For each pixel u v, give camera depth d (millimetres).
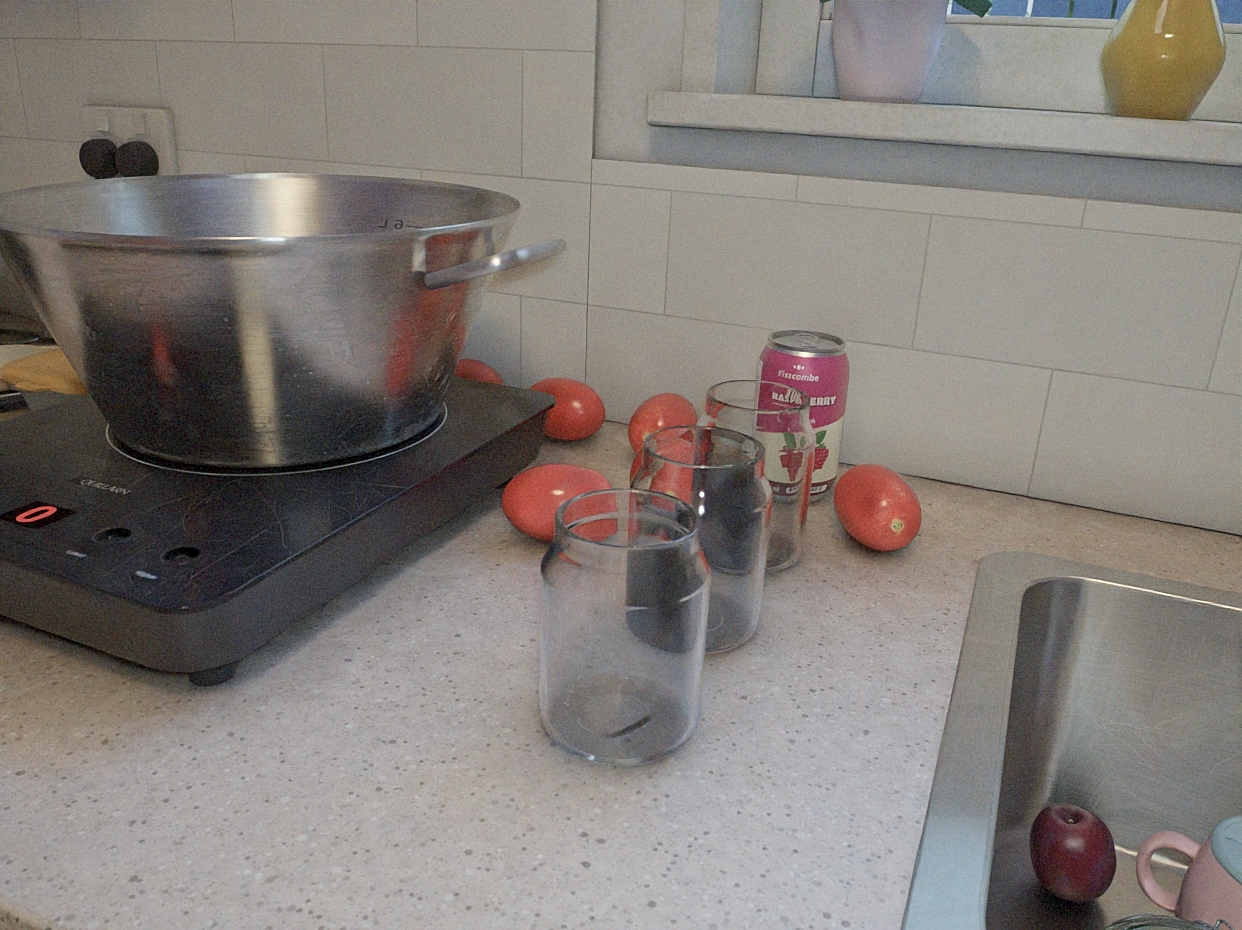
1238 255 637
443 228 523
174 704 459
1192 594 600
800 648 530
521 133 811
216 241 465
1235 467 678
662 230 789
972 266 705
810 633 544
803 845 391
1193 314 659
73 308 506
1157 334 671
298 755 429
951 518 699
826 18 800
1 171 1069
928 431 756
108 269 478
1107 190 663
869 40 667
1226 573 634
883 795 421
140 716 449
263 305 495
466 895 360
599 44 770
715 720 467
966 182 697
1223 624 588
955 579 612
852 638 541
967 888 370
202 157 951
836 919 357
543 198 822
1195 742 613
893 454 772
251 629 461
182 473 559
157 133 953
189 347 506
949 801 416
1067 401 708
